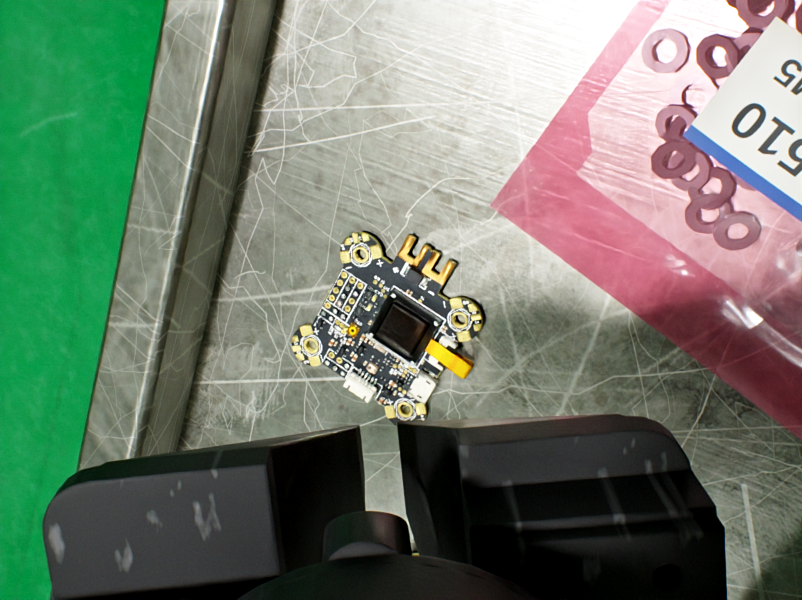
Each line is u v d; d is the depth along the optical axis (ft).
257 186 0.992
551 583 0.455
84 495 0.479
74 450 4.515
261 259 1.010
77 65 4.062
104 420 1.007
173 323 0.976
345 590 0.385
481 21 0.889
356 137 0.949
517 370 0.954
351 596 0.381
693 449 0.920
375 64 0.927
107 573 0.489
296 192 0.981
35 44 4.097
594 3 0.857
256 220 1.001
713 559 0.442
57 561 0.487
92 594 0.491
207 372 1.060
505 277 0.936
